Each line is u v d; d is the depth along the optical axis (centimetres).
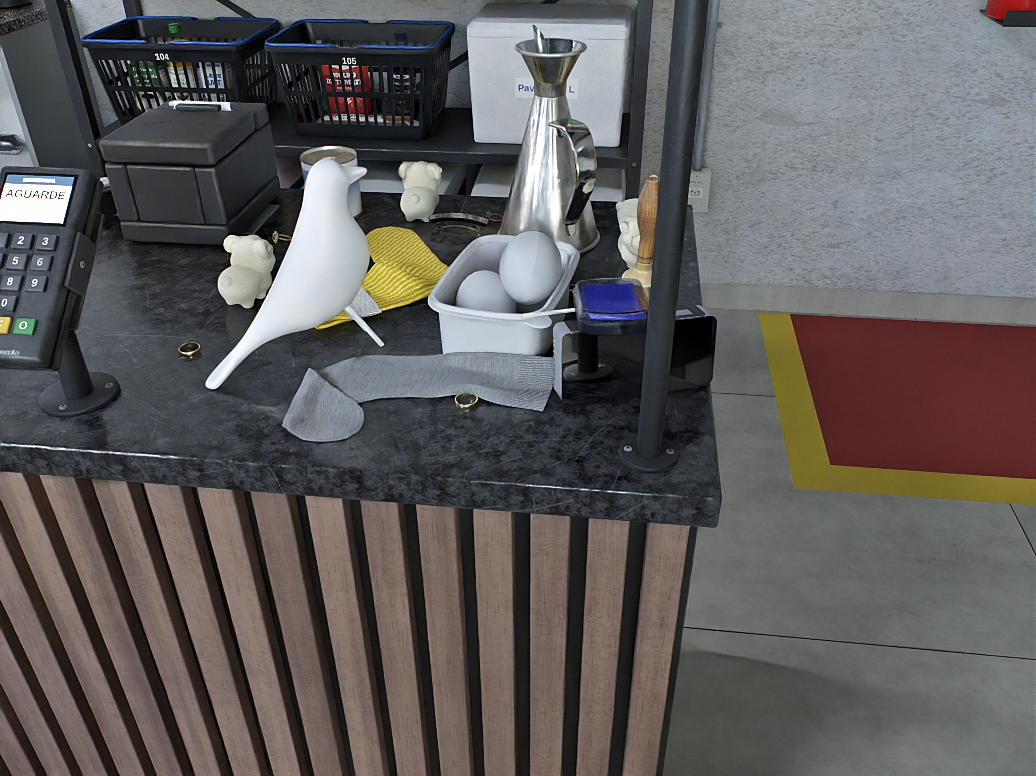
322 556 85.1
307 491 77.2
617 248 111.9
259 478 77.1
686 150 60.7
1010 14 214.2
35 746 110.3
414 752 100.9
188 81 233.6
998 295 273.1
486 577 83.8
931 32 235.2
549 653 88.6
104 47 229.4
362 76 226.8
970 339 269.1
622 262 108.5
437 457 76.5
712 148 259.4
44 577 92.1
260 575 89.7
